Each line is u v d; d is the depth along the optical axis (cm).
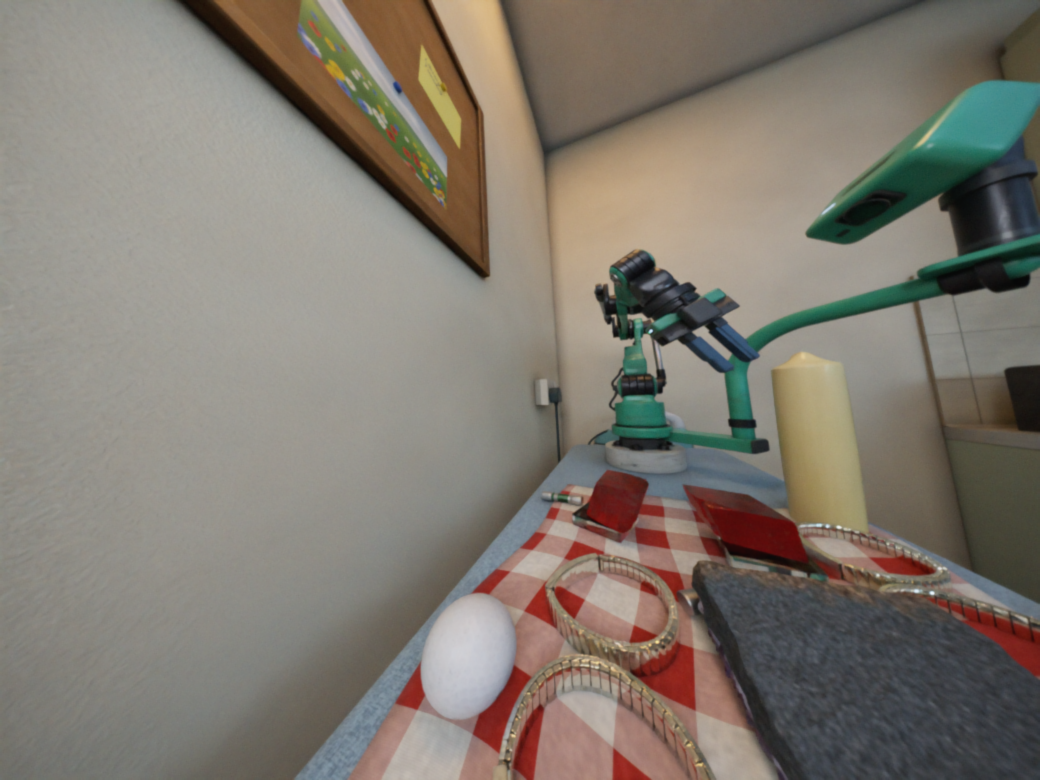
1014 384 48.4
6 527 7.6
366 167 20.3
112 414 9.4
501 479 39.6
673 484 34.4
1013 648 11.5
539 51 70.0
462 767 8.2
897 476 58.8
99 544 8.9
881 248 62.6
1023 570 46.9
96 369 9.1
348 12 19.2
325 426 16.2
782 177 70.8
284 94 15.6
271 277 14.2
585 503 28.8
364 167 20.3
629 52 70.7
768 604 10.8
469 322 34.3
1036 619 11.8
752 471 39.1
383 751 8.7
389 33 23.3
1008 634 12.1
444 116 30.8
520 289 56.5
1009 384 49.0
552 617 13.5
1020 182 16.2
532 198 74.1
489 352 39.3
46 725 7.9
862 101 65.8
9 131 8.1
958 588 15.0
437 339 27.6
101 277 9.4
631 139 87.0
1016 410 48.4
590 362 86.6
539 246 77.6
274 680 13.0
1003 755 6.7
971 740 7.0
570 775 8.0
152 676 9.7
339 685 15.8
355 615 17.0
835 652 9.1
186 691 10.4
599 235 88.7
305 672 14.2
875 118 64.7
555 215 95.4
